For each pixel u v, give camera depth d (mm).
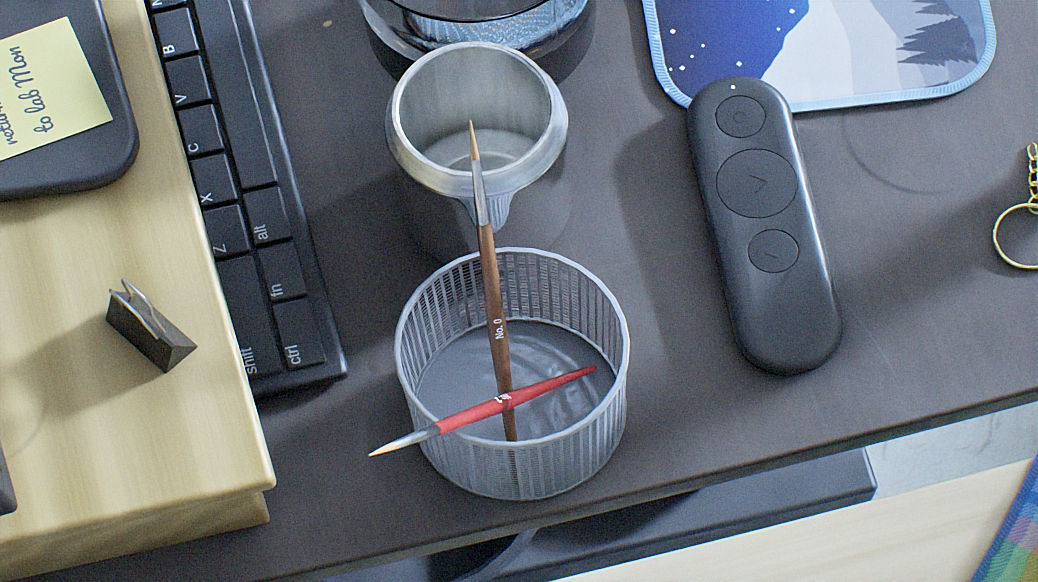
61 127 992
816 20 1094
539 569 1364
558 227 1047
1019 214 1058
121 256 984
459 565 1364
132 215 990
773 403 1033
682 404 1035
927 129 1076
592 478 1025
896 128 1076
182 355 962
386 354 1051
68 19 1011
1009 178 1065
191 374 963
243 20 1100
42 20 1011
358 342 1053
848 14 1095
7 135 992
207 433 954
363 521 1023
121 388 963
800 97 1081
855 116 1080
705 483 1036
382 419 1040
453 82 1026
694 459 1026
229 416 956
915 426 1033
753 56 1090
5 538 943
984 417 1774
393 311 1058
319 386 1047
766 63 1088
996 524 908
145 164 998
